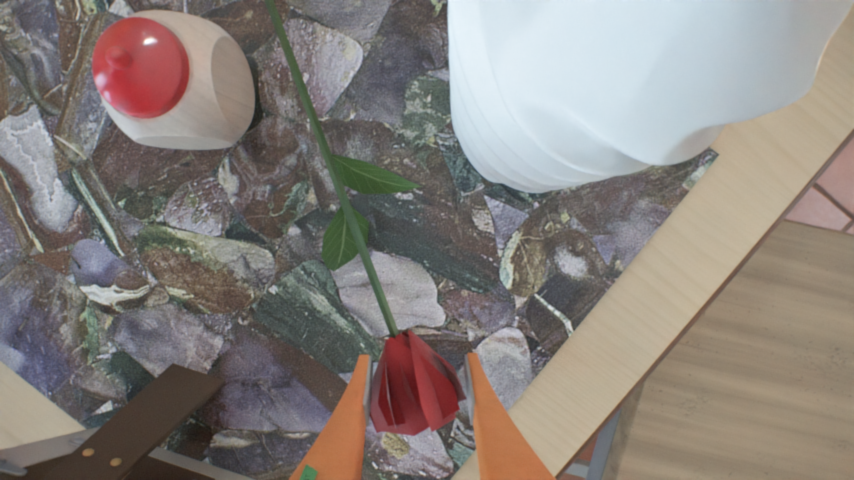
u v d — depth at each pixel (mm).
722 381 255
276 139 207
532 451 131
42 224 221
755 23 61
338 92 203
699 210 196
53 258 222
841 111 188
